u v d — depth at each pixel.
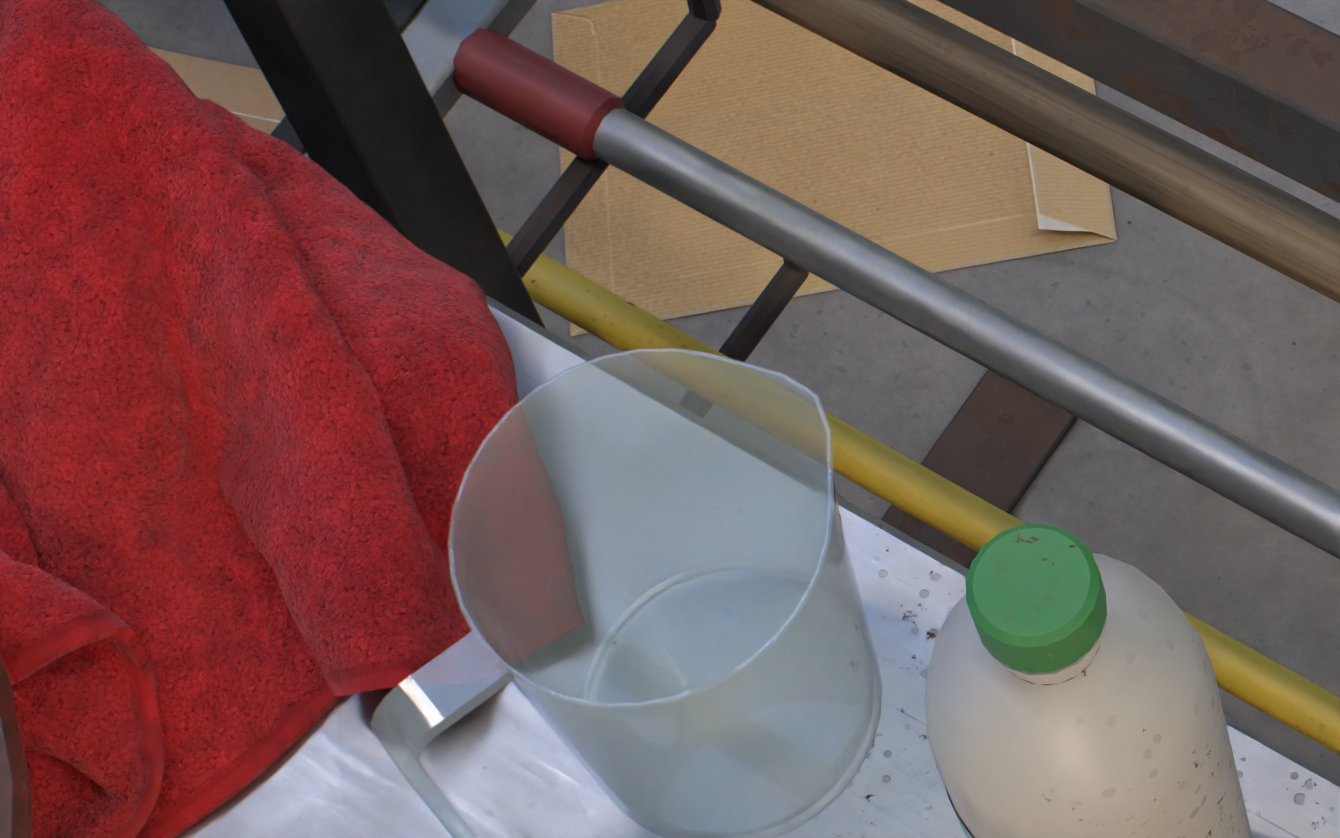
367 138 1.418
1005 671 1.005
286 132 1.607
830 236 1.557
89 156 1.249
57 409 1.226
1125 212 2.234
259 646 1.252
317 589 1.216
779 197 1.569
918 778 1.219
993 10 1.008
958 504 1.745
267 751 1.238
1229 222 1.291
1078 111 1.310
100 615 1.212
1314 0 2.287
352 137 1.409
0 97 1.248
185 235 1.249
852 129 2.274
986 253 2.228
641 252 2.251
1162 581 2.126
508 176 2.286
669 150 1.583
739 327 1.824
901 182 2.255
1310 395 2.169
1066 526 2.147
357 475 1.218
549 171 2.284
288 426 1.228
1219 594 2.120
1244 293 2.202
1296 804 1.203
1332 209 2.222
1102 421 1.515
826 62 2.297
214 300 1.243
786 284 1.832
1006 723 1.009
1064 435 2.170
